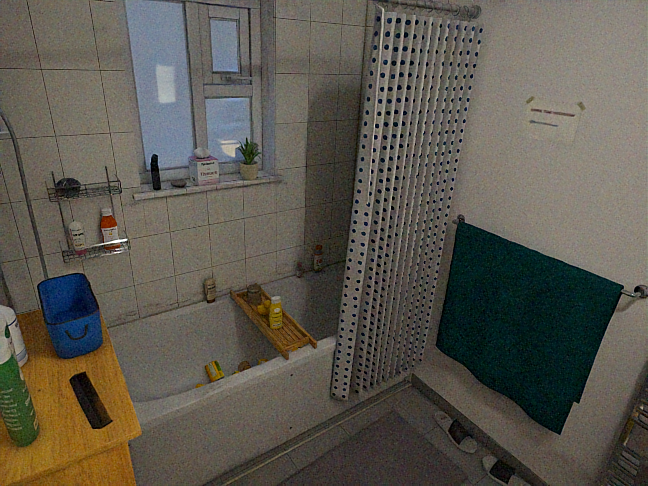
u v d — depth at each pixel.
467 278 1.969
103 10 1.615
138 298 2.113
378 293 1.960
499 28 1.691
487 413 2.133
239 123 2.259
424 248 2.050
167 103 2.017
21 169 1.461
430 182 1.878
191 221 2.129
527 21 1.595
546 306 1.670
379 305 2.036
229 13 2.025
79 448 0.725
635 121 1.374
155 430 1.623
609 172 1.465
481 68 1.790
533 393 1.787
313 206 2.545
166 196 2.011
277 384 1.925
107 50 1.668
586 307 1.538
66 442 0.734
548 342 1.687
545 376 1.720
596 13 1.405
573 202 1.585
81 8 1.575
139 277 2.077
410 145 1.731
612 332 1.560
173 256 2.141
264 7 2.052
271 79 2.136
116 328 2.076
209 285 2.267
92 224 1.866
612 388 1.599
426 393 2.480
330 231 2.697
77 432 0.754
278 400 1.968
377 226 1.793
